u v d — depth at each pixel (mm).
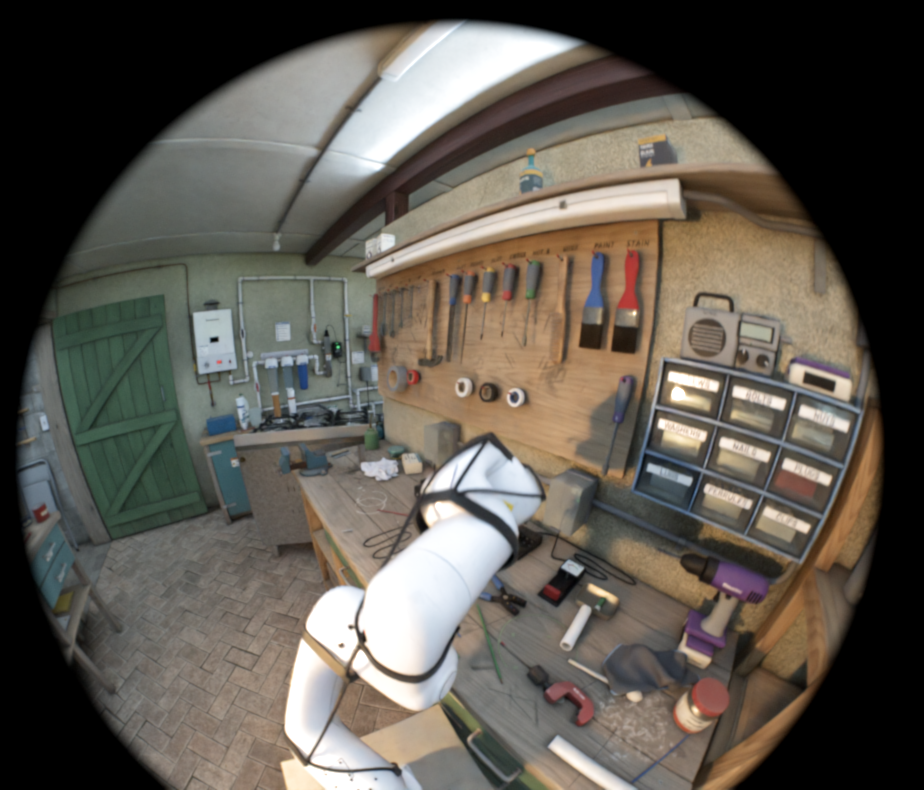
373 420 2069
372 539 861
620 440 647
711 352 410
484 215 631
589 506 752
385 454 1488
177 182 744
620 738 342
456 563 231
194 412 2159
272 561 1907
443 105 644
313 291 2519
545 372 766
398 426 1551
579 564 769
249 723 885
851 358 241
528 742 359
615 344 561
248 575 1743
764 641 387
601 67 348
